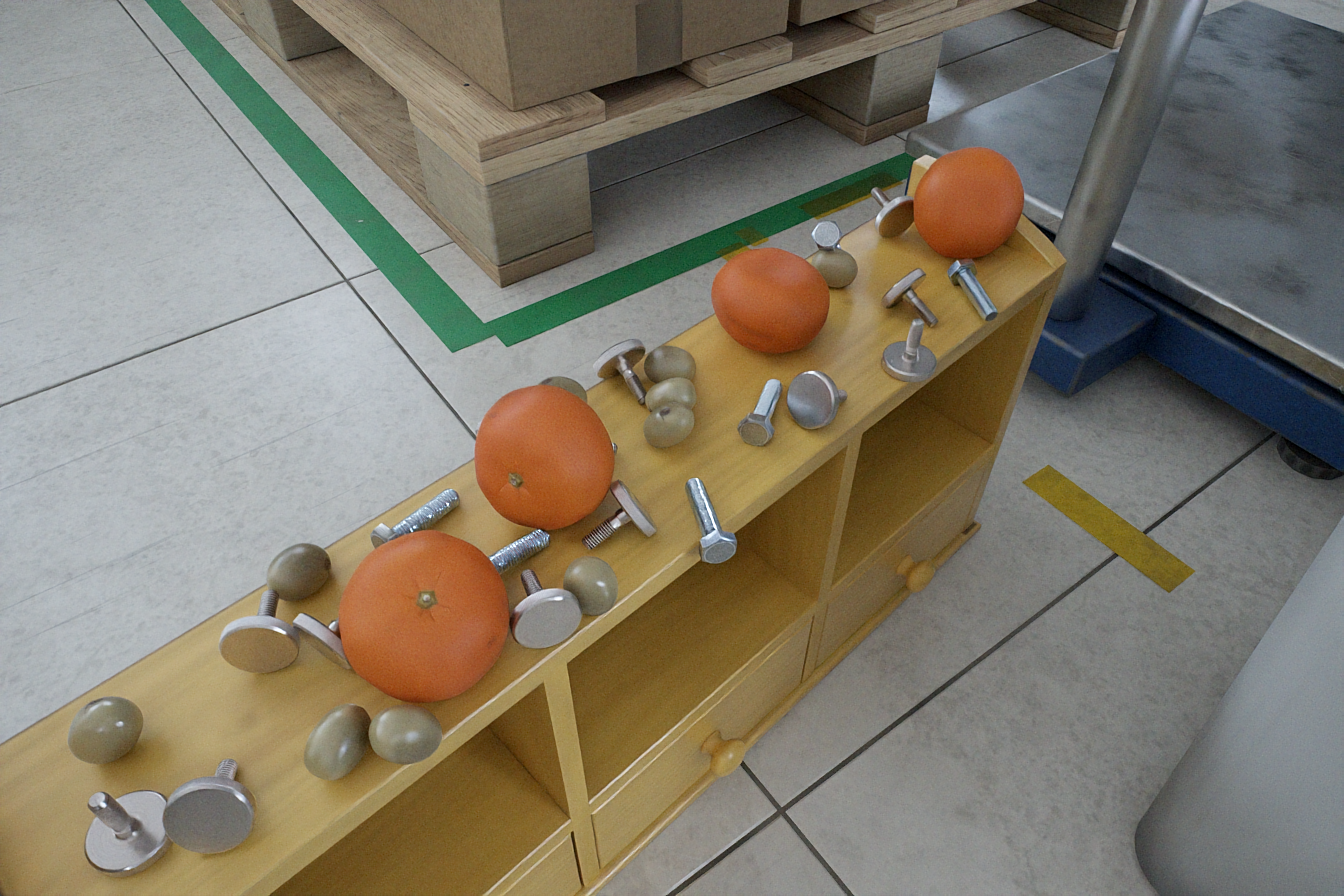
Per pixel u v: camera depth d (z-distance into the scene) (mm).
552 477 315
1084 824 491
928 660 561
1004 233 450
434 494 359
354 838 393
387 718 270
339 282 829
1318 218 723
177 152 989
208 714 294
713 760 462
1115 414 712
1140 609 587
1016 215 448
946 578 603
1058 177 764
